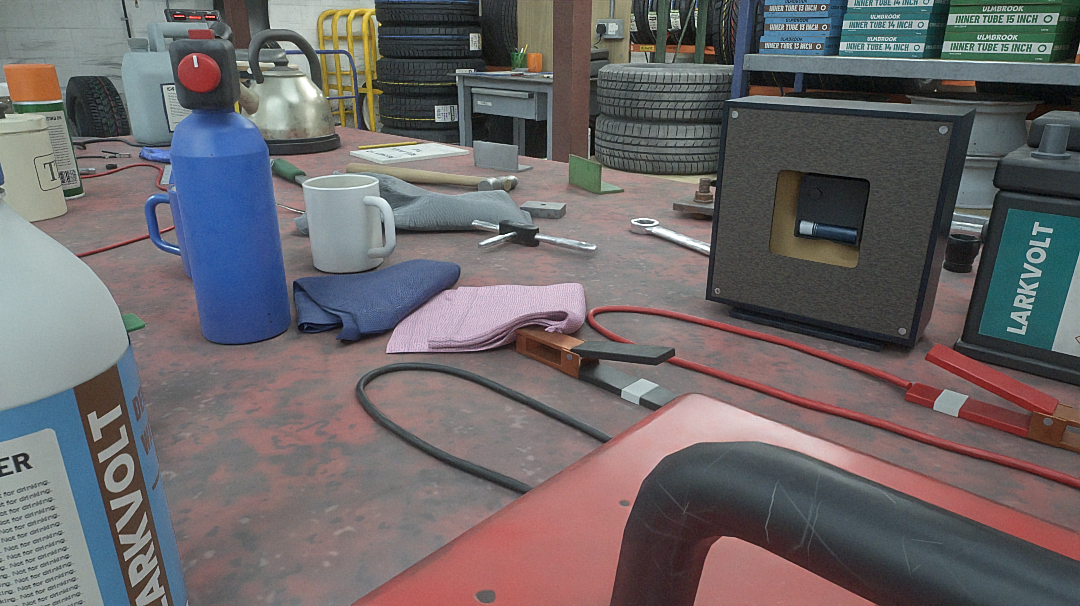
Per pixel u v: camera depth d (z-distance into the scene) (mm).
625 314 684
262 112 1511
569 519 161
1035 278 552
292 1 7001
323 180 814
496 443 469
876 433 484
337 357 590
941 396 519
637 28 5936
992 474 440
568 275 792
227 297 594
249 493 417
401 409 510
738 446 105
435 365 565
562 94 2637
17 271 229
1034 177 533
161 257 844
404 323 652
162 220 1006
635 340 627
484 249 884
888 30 2226
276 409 509
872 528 89
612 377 545
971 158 2185
